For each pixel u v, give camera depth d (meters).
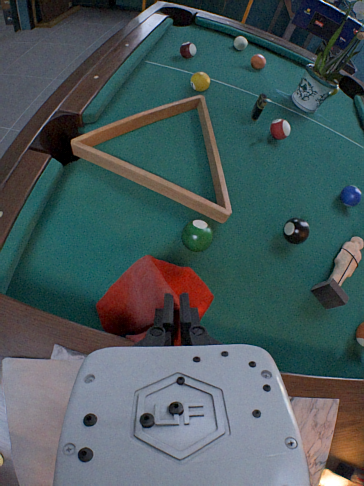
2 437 0.192
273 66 0.725
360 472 0.209
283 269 0.424
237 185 0.474
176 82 0.571
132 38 0.569
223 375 0.102
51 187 0.368
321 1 1.223
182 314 0.167
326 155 0.579
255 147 0.528
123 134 0.470
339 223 0.496
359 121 0.718
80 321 0.329
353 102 0.773
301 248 0.449
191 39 0.695
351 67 2.094
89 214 0.393
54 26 1.931
